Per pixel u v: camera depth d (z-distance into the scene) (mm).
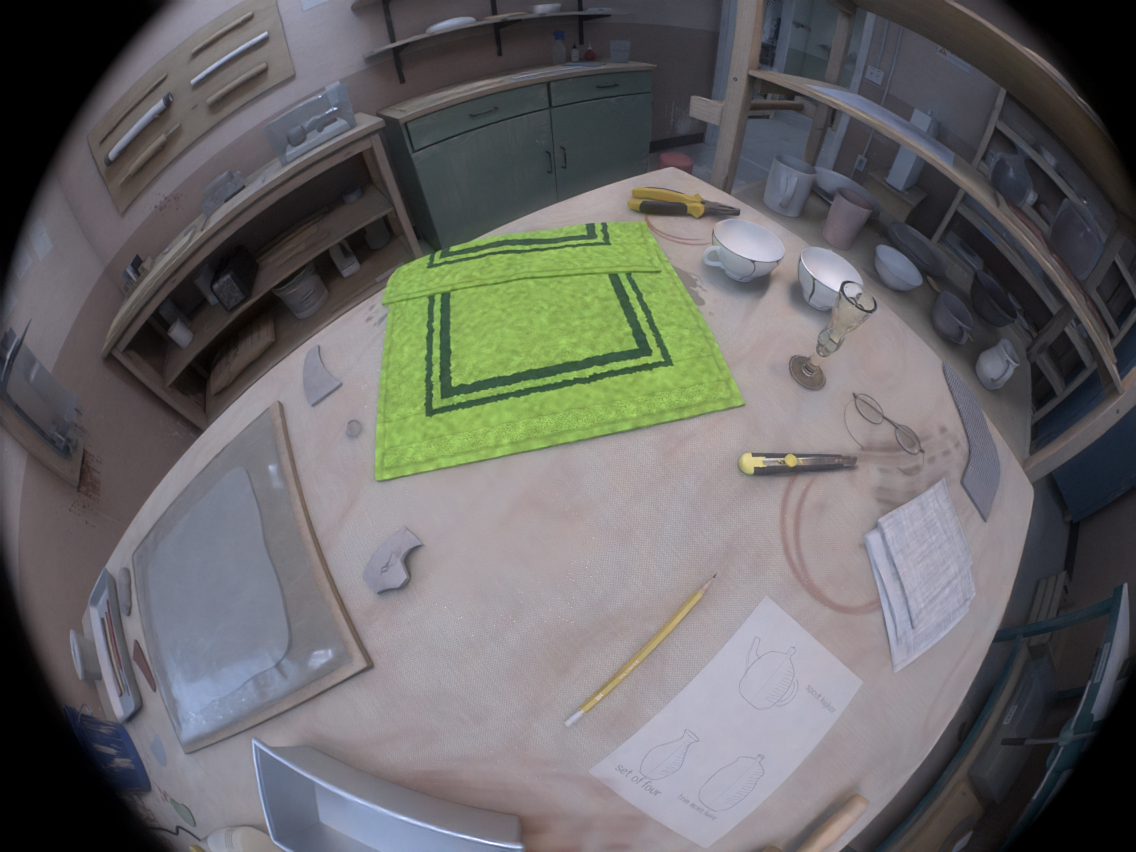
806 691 229
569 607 278
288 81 734
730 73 427
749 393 367
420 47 1005
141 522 287
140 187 468
